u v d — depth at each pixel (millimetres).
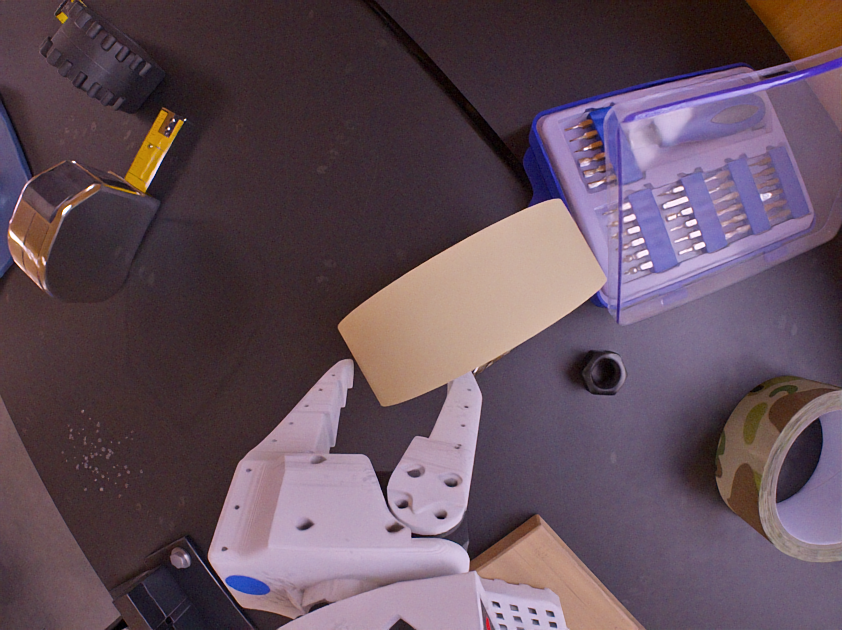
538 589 233
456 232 253
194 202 272
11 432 1387
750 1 234
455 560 92
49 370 292
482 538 256
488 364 251
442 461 115
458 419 147
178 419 277
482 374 254
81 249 224
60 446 293
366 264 260
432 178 254
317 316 264
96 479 289
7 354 299
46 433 295
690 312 239
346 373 177
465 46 249
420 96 253
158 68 259
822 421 226
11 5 292
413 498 103
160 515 282
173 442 279
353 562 90
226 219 269
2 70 295
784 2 215
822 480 219
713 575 239
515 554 237
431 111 253
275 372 268
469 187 252
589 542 249
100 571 293
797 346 230
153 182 276
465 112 247
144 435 281
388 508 108
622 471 246
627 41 237
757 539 235
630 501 245
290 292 265
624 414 245
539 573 235
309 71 261
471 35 249
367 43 256
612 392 232
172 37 273
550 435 250
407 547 91
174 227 274
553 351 249
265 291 267
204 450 276
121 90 242
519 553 236
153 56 275
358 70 257
